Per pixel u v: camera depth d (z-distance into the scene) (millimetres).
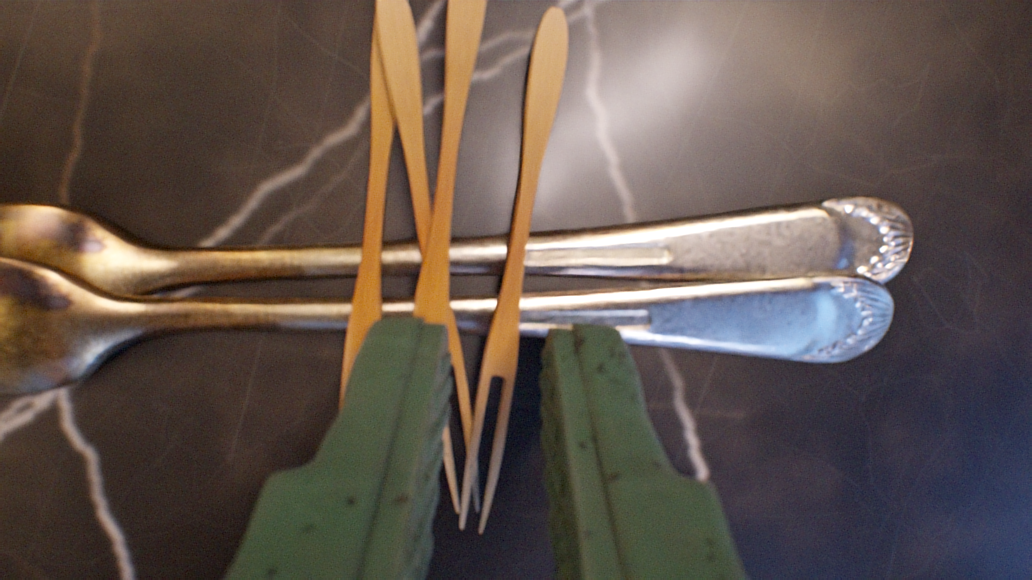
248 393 115
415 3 109
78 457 114
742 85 114
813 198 117
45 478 114
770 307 114
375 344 84
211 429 115
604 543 55
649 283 117
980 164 118
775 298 114
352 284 114
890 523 125
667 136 114
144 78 108
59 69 107
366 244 106
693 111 114
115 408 114
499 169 113
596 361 82
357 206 113
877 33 115
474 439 107
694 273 115
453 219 114
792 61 114
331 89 110
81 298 101
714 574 52
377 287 106
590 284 116
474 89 112
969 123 117
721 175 116
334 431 68
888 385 122
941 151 118
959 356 122
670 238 114
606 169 114
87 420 114
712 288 113
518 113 112
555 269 113
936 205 119
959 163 118
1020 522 127
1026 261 121
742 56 114
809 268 116
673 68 113
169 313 105
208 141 110
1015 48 116
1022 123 118
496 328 107
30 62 107
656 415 120
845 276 114
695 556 54
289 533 54
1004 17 116
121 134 109
